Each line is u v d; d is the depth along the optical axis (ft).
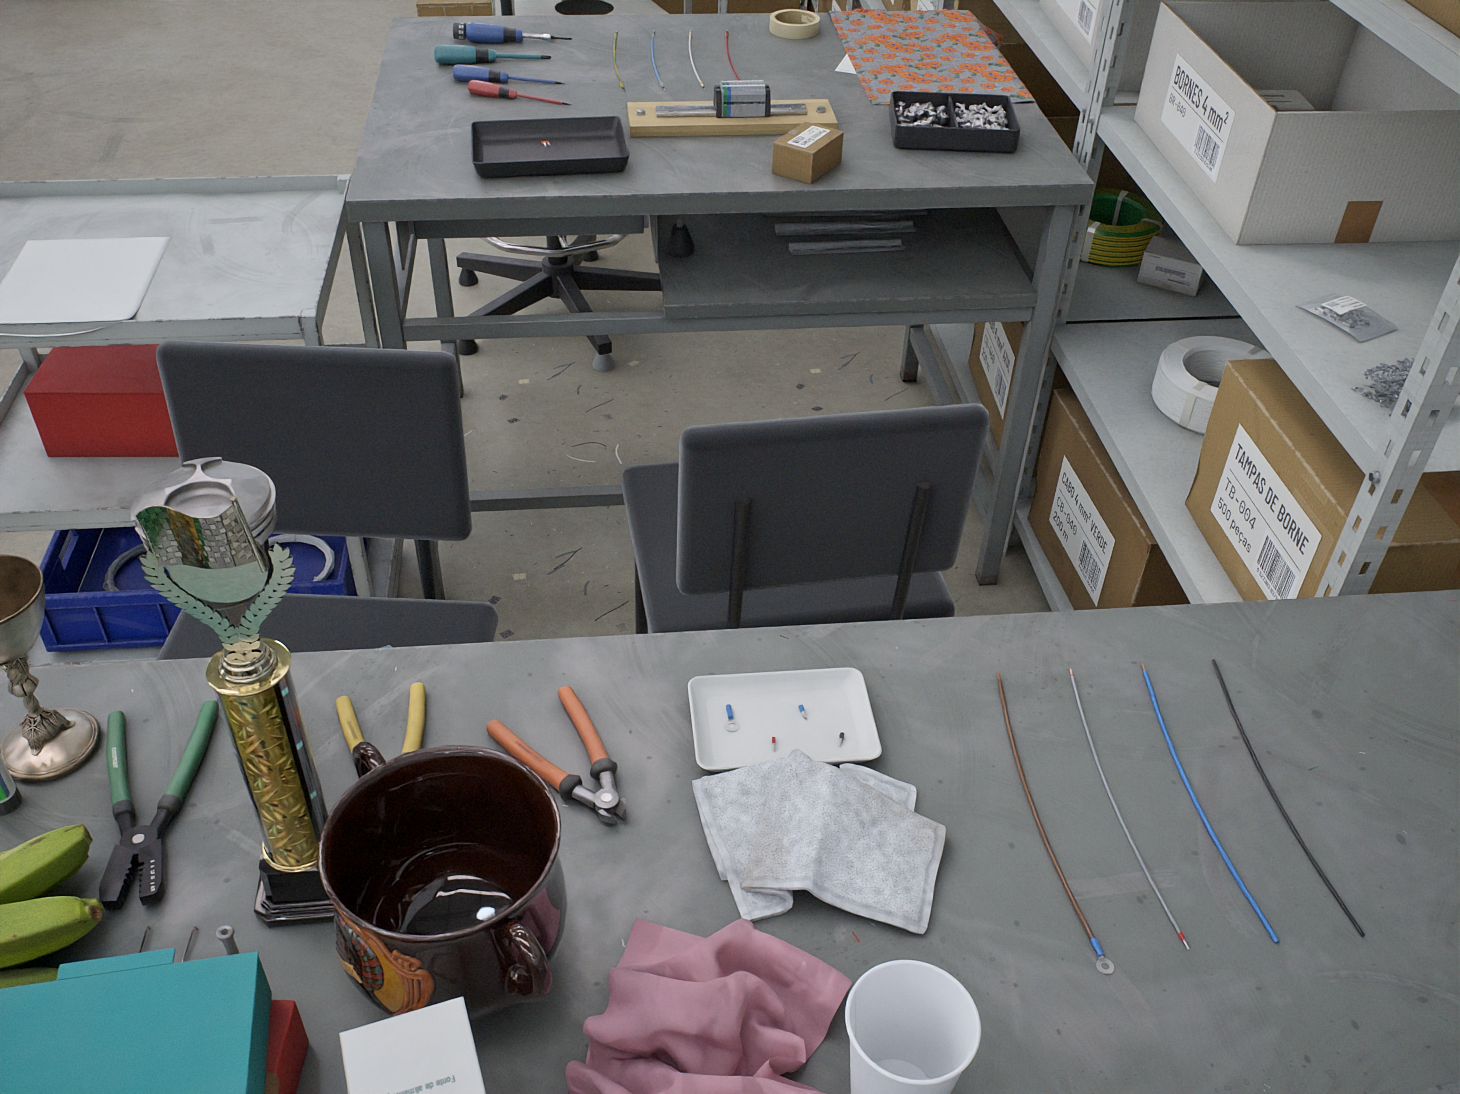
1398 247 5.767
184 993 2.781
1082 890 3.435
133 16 16.257
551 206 6.502
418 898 3.285
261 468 5.684
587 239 11.457
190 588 2.722
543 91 7.483
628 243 12.033
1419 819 3.641
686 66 7.832
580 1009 3.142
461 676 3.969
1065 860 3.507
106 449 6.836
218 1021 2.734
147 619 7.120
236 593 2.745
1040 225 8.744
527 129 6.949
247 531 2.630
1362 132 5.454
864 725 3.822
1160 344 7.621
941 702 3.935
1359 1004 3.202
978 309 7.216
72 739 3.678
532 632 8.118
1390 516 4.606
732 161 6.825
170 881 3.388
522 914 2.848
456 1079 2.538
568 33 8.211
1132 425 6.983
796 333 10.898
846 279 7.244
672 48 8.055
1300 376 5.036
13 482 6.689
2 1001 2.757
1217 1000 3.201
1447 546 5.014
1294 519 5.457
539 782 3.040
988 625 4.196
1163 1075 3.050
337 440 5.593
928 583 6.231
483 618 5.984
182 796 3.560
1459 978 3.264
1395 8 4.366
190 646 5.793
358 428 5.557
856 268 7.343
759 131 7.084
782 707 3.886
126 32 15.830
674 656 4.056
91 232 6.582
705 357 10.581
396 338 6.941
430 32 8.165
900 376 10.429
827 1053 3.072
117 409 6.680
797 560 5.584
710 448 5.041
